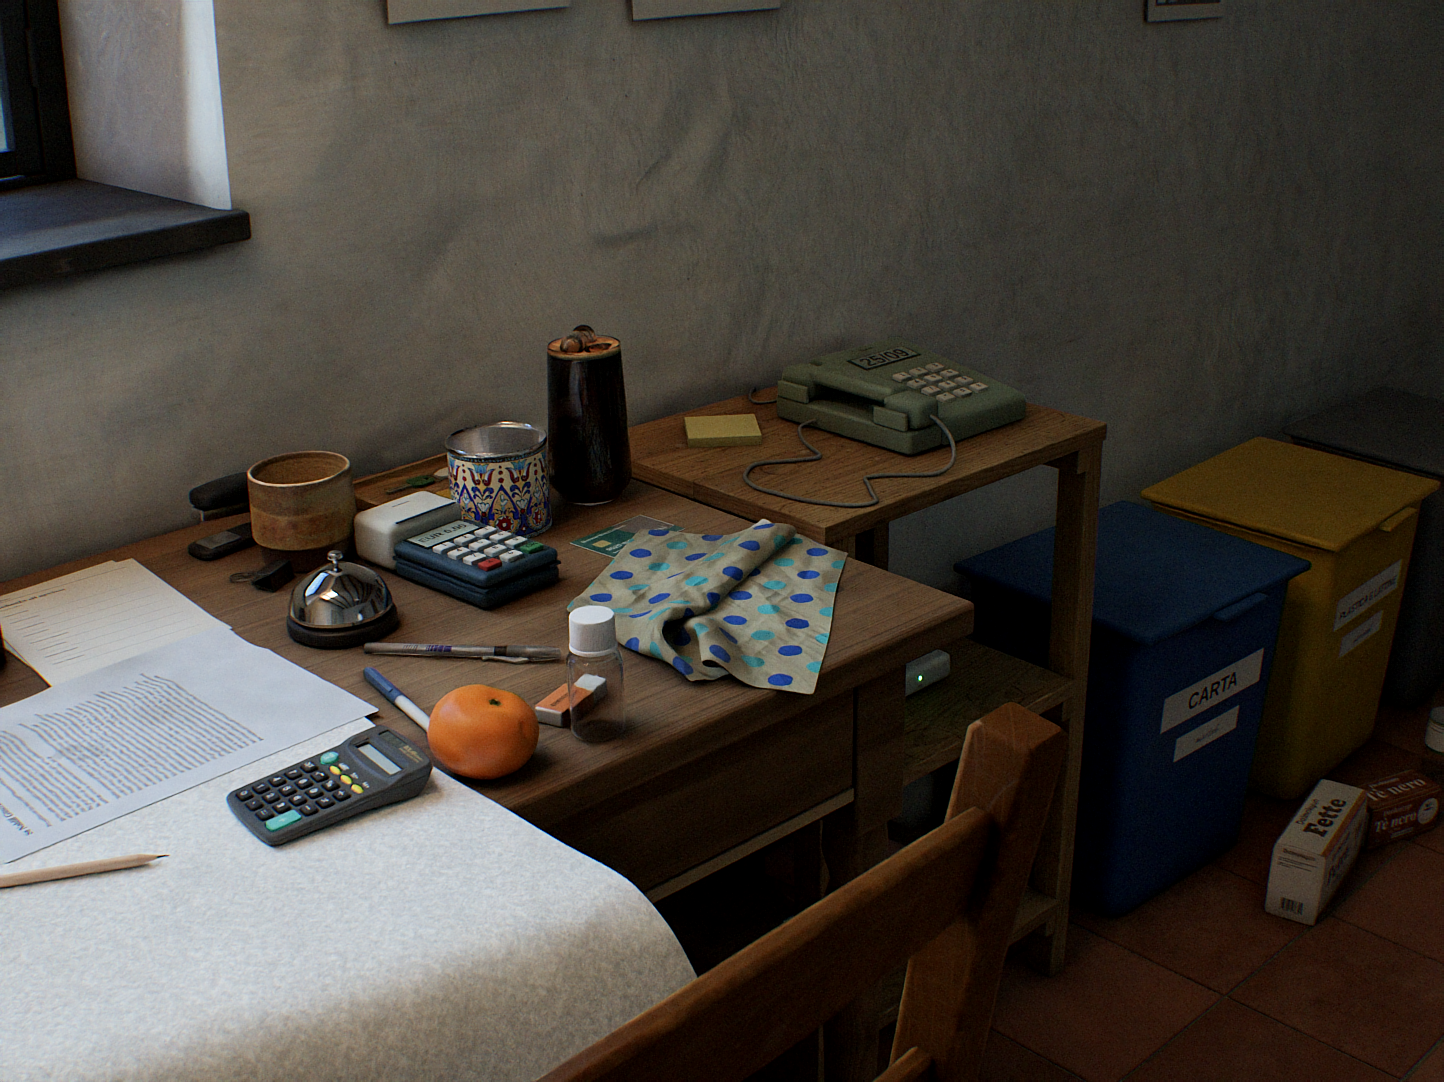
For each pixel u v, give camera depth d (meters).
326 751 1.057
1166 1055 1.914
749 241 1.889
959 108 2.067
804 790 1.278
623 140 1.729
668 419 1.848
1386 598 2.463
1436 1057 1.876
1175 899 2.218
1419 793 2.306
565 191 1.697
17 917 0.903
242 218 1.446
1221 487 2.439
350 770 1.033
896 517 1.603
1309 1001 1.993
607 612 1.086
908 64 1.984
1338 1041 1.917
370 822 1.001
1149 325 2.487
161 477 1.478
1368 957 2.070
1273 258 2.697
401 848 0.973
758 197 1.880
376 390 1.610
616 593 1.324
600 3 1.661
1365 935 2.115
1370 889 2.214
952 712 1.839
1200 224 2.516
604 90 1.695
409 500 1.410
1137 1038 1.947
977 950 0.833
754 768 1.231
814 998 0.695
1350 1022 1.949
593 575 1.364
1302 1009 1.979
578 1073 0.596
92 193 1.597
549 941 0.889
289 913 0.910
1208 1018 1.975
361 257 1.557
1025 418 1.826
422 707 1.152
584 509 1.506
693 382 1.888
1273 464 2.530
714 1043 0.645
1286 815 2.406
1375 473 2.485
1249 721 2.232
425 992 0.851
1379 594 2.433
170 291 1.435
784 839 2.170
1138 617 2.020
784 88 1.862
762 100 1.845
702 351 1.885
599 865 0.953
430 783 1.045
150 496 1.475
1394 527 2.304
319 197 1.509
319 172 1.502
